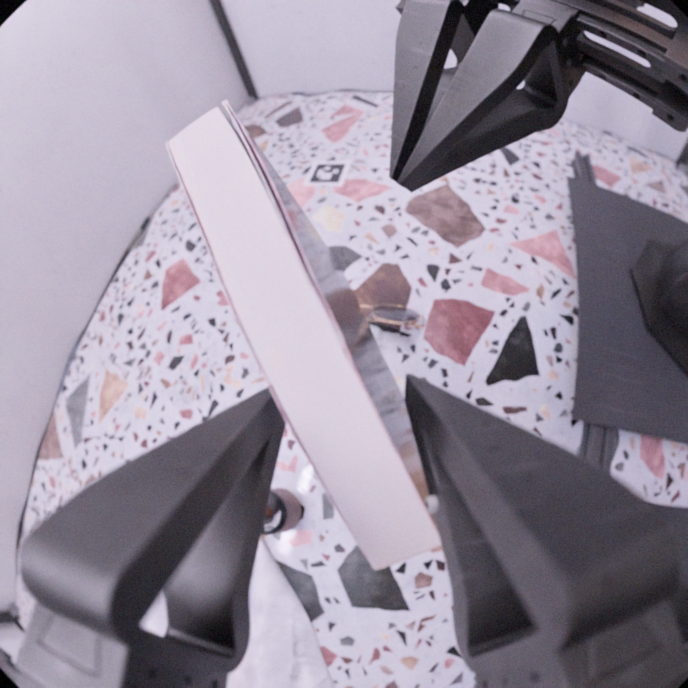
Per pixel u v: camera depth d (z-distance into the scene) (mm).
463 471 53
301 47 561
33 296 378
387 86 622
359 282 426
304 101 665
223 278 81
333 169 528
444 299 397
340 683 240
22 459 381
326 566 301
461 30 86
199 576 57
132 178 509
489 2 74
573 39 62
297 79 658
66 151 357
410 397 91
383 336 391
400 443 92
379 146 539
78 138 368
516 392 339
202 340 433
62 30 222
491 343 366
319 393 78
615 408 276
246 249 80
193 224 537
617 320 310
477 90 79
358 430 77
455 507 66
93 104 358
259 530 72
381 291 416
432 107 110
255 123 657
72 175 387
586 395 288
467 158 108
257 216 80
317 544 311
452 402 72
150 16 350
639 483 267
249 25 518
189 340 437
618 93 403
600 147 476
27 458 392
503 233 423
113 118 409
